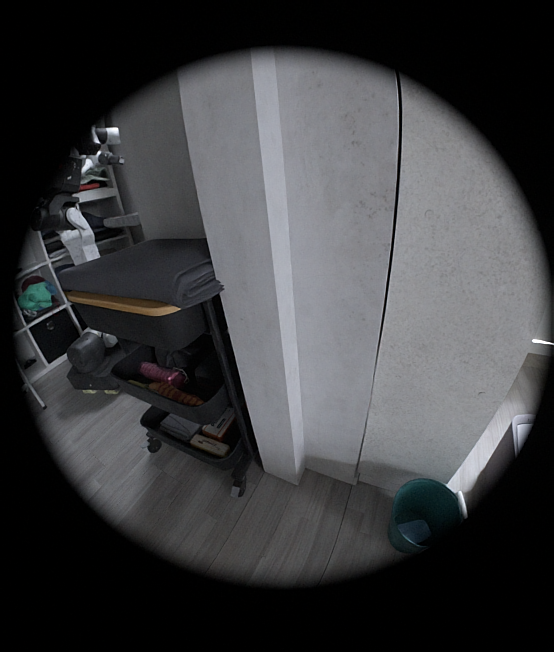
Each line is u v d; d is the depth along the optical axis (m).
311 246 0.443
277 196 0.389
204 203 0.410
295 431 0.680
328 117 0.327
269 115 0.327
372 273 0.419
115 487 0.820
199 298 0.442
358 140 0.327
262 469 0.882
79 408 1.197
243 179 0.358
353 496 0.764
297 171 0.387
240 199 0.377
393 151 0.315
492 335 0.391
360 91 0.291
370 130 0.314
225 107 0.311
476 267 0.355
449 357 0.448
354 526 0.679
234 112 0.311
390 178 0.335
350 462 0.734
